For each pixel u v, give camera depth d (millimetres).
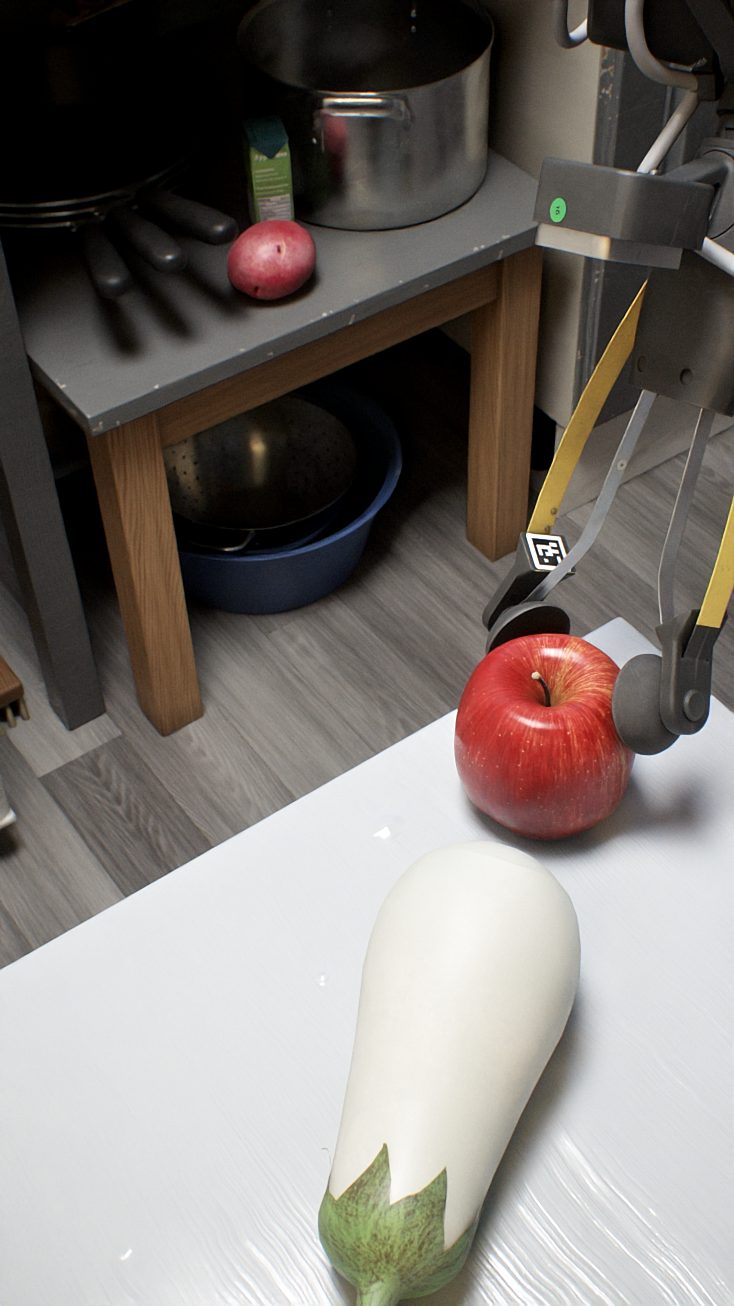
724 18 573
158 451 1421
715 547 1859
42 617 1551
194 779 1631
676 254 580
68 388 1347
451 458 1972
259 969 620
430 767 688
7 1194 559
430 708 1694
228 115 1659
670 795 677
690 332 612
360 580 1827
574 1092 584
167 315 1418
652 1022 603
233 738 1668
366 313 1445
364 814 671
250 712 1692
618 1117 577
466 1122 521
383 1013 541
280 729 1675
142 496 1442
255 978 618
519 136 1621
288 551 1677
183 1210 555
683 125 621
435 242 1494
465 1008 532
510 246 1508
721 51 584
